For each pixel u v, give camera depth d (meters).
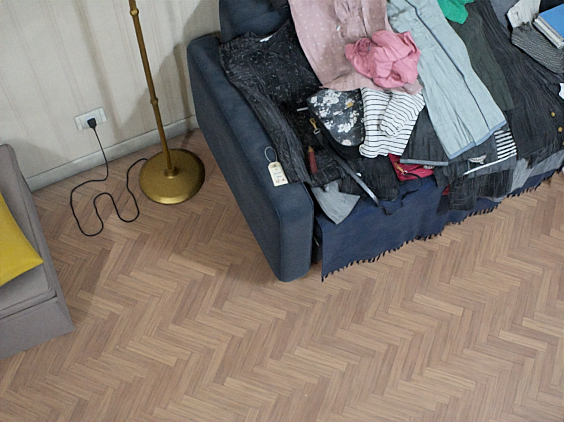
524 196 2.992
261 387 2.567
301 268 2.597
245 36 2.448
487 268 2.815
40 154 2.850
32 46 2.387
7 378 2.566
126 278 2.788
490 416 2.504
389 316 2.711
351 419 2.505
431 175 2.527
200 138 3.139
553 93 2.620
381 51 2.301
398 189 2.474
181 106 3.016
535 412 2.508
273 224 2.326
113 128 2.932
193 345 2.648
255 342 2.657
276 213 2.273
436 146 2.423
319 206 2.439
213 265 2.820
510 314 2.712
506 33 2.632
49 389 2.549
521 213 2.948
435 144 2.422
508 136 2.510
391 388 2.564
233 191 2.800
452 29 2.443
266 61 2.543
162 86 2.863
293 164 2.339
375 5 2.412
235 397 2.547
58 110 2.699
